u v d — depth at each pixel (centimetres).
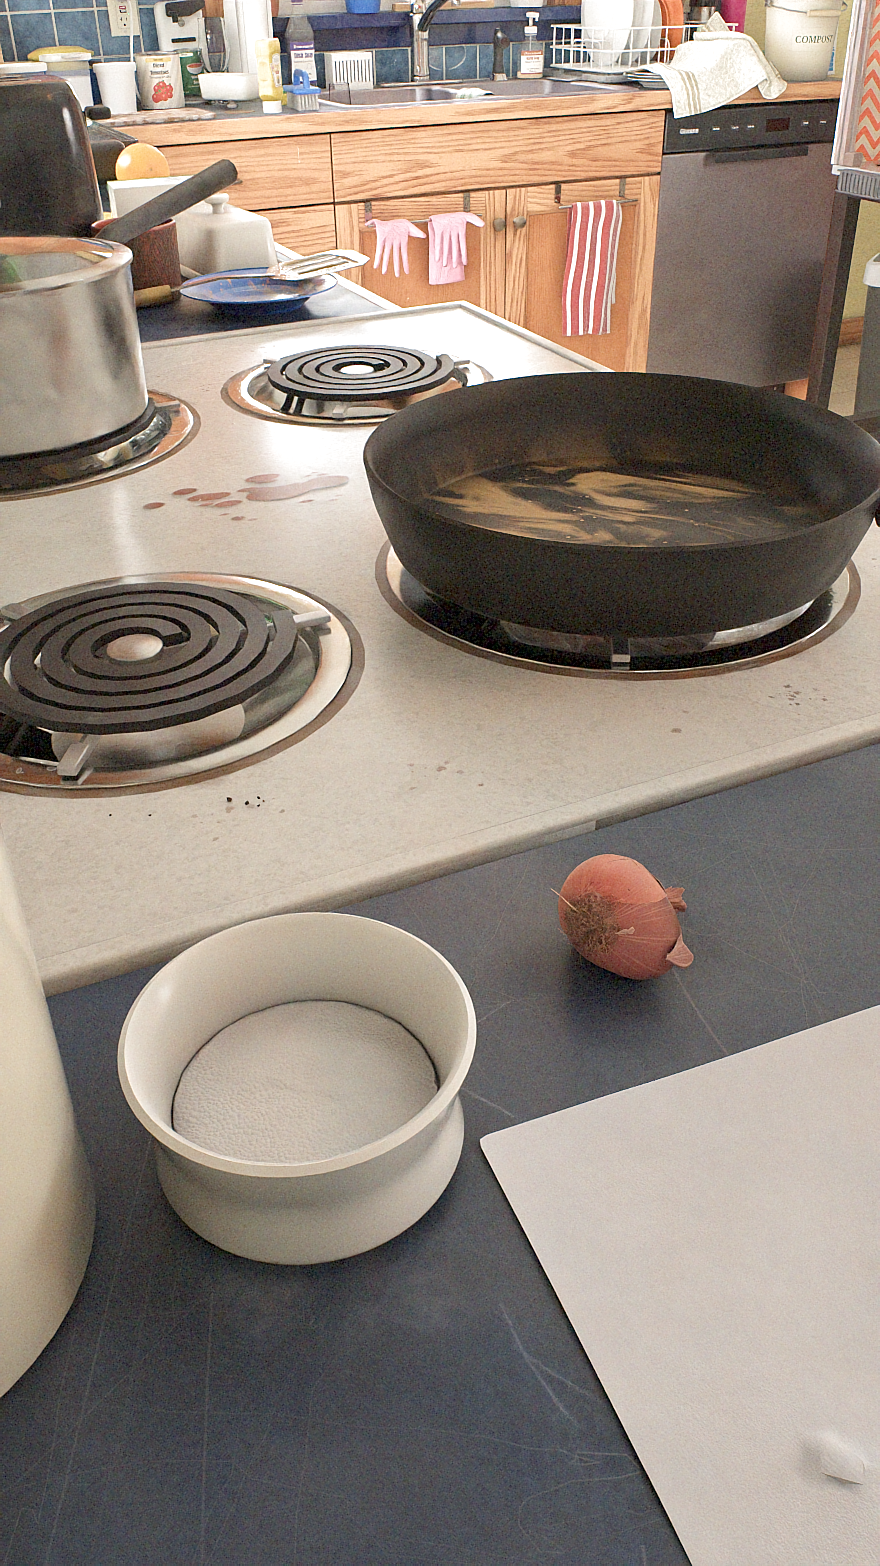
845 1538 24.1
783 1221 30.4
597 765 47.8
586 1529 24.5
